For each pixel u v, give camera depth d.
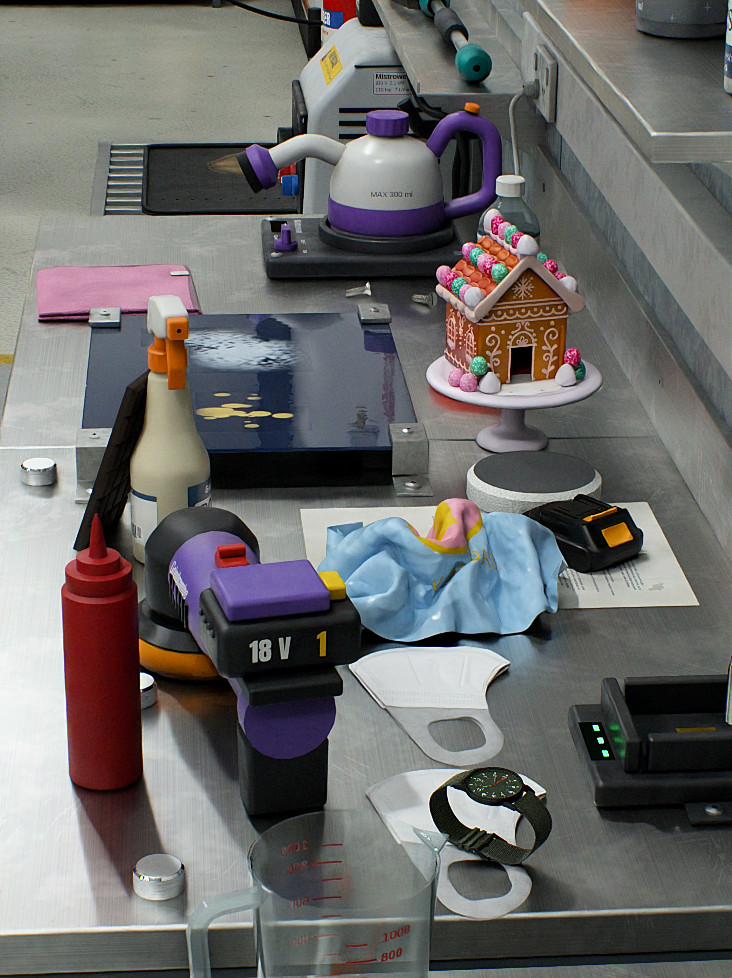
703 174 2.205
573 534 2.055
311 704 1.620
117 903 1.538
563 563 1.974
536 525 1.995
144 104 7.957
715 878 1.577
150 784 1.690
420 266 2.900
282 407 2.358
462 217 3.182
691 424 2.230
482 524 1.974
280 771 1.635
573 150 2.686
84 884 1.560
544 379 2.313
